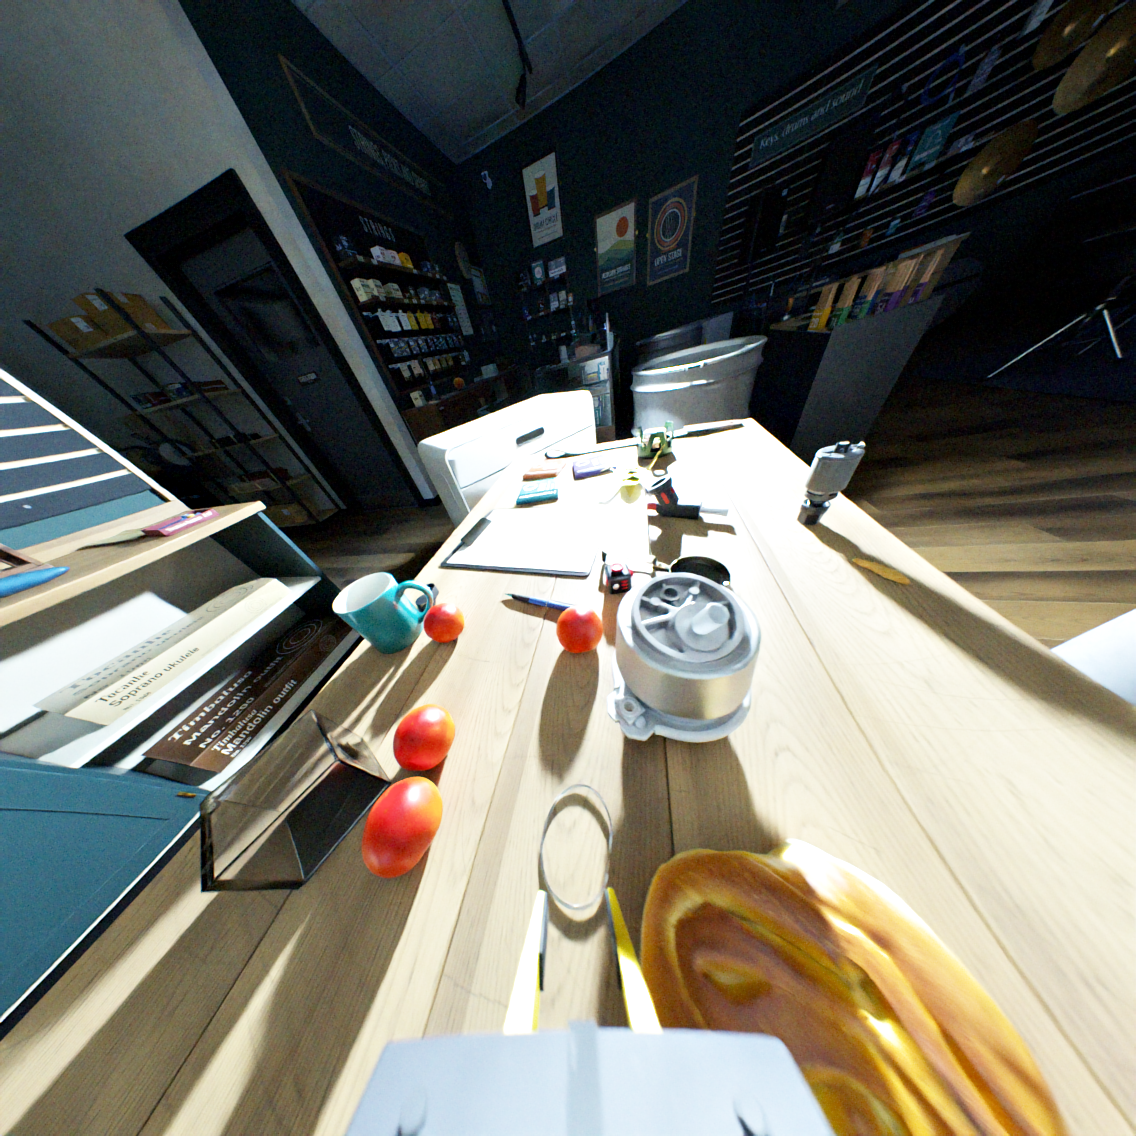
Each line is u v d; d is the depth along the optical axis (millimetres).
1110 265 1929
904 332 1400
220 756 1096
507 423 1138
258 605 1206
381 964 193
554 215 3646
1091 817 183
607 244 3696
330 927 212
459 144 3326
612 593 389
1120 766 196
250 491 3097
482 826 233
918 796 196
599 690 295
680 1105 71
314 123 2049
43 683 1025
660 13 2801
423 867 222
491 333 4184
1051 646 924
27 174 2069
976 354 2733
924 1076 119
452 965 185
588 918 185
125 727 896
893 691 241
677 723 210
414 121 2918
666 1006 136
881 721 228
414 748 248
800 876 156
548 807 231
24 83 1816
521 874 207
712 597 204
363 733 320
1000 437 1748
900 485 1622
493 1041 83
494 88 2852
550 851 212
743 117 3020
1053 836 180
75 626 1067
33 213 2200
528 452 1250
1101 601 996
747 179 3211
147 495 1212
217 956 218
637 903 185
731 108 3016
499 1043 82
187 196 1879
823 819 196
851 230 3293
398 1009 180
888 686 244
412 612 406
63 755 863
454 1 2211
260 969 208
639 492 604
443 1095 76
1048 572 1095
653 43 2920
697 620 164
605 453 802
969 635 262
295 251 1921
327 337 2189
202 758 1056
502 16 2378
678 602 207
